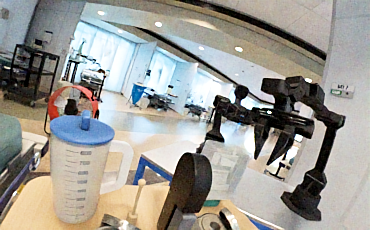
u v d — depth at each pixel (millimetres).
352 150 756
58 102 1659
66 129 165
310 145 1060
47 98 2524
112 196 279
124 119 3520
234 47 3867
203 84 10473
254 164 3298
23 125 1479
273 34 2962
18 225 125
